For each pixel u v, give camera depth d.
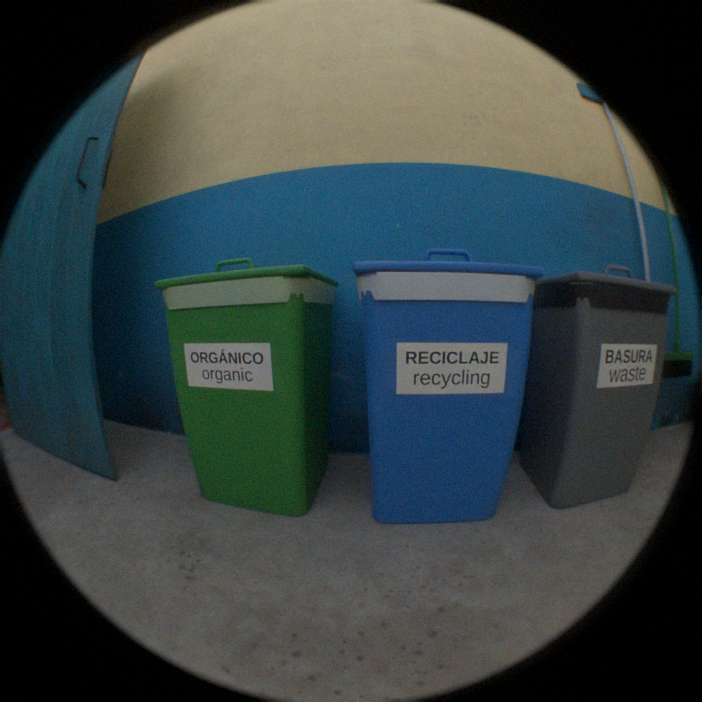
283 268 0.597
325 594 0.447
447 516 0.644
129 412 1.227
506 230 0.908
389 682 0.244
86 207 0.641
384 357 0.607
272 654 0.297
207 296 0.635
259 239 1.037
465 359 0.583
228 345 0.652
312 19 0.871
